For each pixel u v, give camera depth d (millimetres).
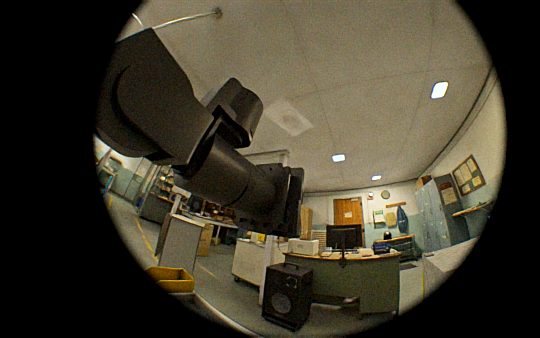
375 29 762
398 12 609
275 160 2556
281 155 2170
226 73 1167
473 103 975
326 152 2185
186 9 619
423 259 422
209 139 90
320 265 1074
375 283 746
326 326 490
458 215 1173
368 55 943
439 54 741
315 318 623
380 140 1829
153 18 573
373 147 1983
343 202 3669
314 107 1465
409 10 567
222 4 657
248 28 837
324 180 3257
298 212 147
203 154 81
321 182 3392
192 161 74
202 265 1362
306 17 769
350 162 2417
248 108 131
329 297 1048
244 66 1113
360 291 742
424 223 1961
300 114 1565
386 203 3126
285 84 1260
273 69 1137
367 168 2601
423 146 1864
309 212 3405
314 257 1141
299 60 1056
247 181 111
